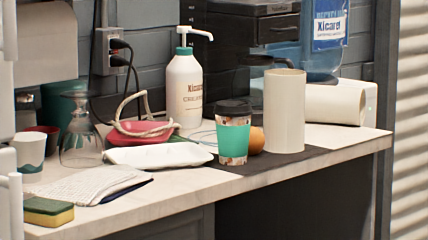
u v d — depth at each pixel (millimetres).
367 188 2602
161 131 2455
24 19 2114
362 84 2930
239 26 2551
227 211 2971
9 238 1706
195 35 2665
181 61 2537
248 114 2190
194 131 2546
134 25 2682
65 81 2397
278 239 2846
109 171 2079
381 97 3518
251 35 2527
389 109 3524
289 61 2629
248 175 2150
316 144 2412
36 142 2046
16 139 2101
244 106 2185
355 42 3447
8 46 1576
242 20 2540
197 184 2072
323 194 2707
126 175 2040
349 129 2572
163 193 2007
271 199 2841
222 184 2092
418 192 3836
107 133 2518
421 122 3750
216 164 2224
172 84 2542
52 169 2180
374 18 3504
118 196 1971
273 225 2851
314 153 2326
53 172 2156
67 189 1962
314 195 2729
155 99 2757
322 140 2452
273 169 2211
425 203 3886
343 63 3414
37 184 2065
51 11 2172
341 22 2850
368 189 2600
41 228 1789
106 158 2275
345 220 2668
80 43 2556
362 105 2657
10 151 1682
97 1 2577
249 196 2899
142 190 2027
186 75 2527
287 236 2821
